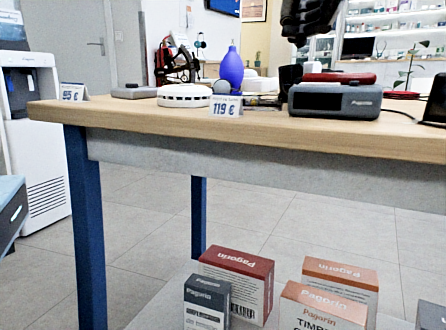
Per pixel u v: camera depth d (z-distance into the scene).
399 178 0.505
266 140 0.515
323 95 0.539
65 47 3.572
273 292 1.135
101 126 0.634
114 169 3.093
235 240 1.897
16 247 1.848
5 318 1.376
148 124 0.593
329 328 0.780
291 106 0.562
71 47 3.544
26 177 1.874
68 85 0.715
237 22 5.130
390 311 1.421
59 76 3.694
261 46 6.714
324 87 0.541
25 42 1.854
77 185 0.746
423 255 1.822
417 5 5.649
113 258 1.729
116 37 3.294
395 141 0.449
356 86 0.533
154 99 0.796
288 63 6.589
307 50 6.387
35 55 1.846
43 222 2.004
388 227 2.097
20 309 1.416
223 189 2.638
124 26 3.249
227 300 0.890
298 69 0.735
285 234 1.973
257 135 0.519
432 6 5.424
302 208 2.322
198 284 0.901
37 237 1.941
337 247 1.857
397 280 1.612
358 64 5.656
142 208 2.291
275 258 1.737
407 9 5.704
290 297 0.814
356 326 0.751
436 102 0.486
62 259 1.731
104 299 0.844
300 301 0.803
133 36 3.237
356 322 0.752
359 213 2.271
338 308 0.788
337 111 0.539
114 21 3.279
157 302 1.085
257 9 6.583
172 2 3.559
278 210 2.283
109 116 0.621
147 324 1.002
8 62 1.730
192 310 0.914
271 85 0.987
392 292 1.531
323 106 0.543
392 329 1.014
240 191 2.602
